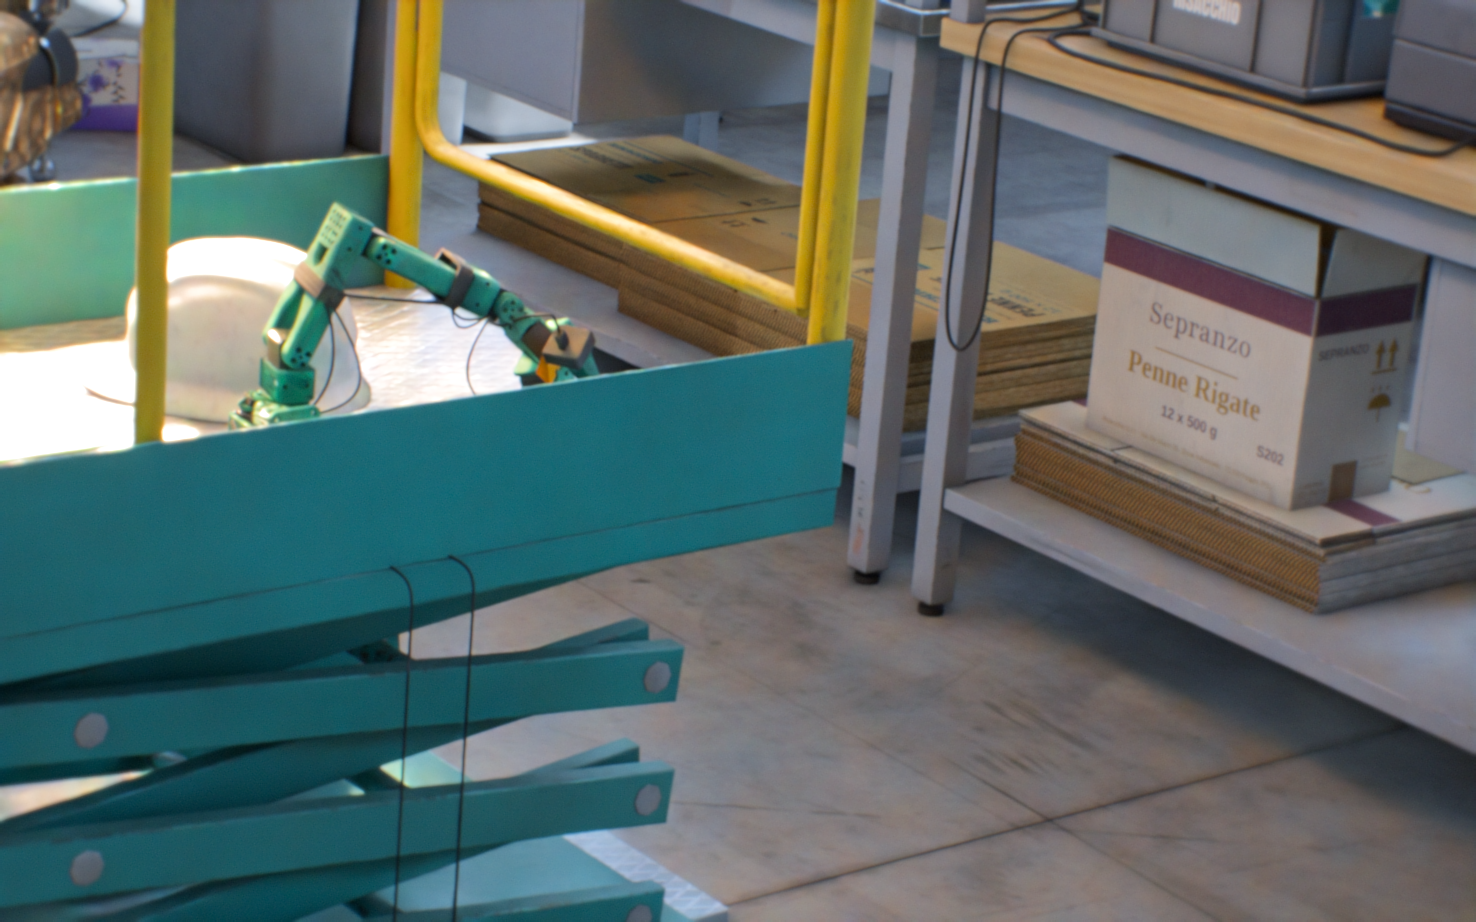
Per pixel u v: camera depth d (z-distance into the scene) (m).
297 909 3.301
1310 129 4.476
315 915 3.581
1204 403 4.914
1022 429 5.169
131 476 2.881
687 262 3.458
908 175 5.117
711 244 5.758
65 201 3.625
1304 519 4.792
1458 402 4.409
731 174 6.254
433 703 3.262
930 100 5.101
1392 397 4.880
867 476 5.266
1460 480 5.005
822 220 3.280
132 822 3.121
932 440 5.140
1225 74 4.685
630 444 3.192
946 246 5.060
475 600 3.322
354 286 3.870
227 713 3.124
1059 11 5.051
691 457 3.241
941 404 5.114
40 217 3.613
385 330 3.722
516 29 5.880
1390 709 4.522
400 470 3.044
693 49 5.886
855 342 5.394
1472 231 4.322
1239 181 4.611
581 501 3.176
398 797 3.279
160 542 2.917
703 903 3.720
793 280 5.591
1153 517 4.978
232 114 7.421
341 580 3.042
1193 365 4.921
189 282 3.412
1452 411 4.418
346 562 3.037
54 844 3.055
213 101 7.474
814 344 3.295
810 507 3.353
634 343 5.703
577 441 3.153
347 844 3.249
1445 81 4.441
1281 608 4.773
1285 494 4.818
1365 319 4.797
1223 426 4.892
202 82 7.496
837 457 3.352
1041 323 5.474
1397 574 4.839
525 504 3.138
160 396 2.885
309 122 7.419
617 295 5.958
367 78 7.535
